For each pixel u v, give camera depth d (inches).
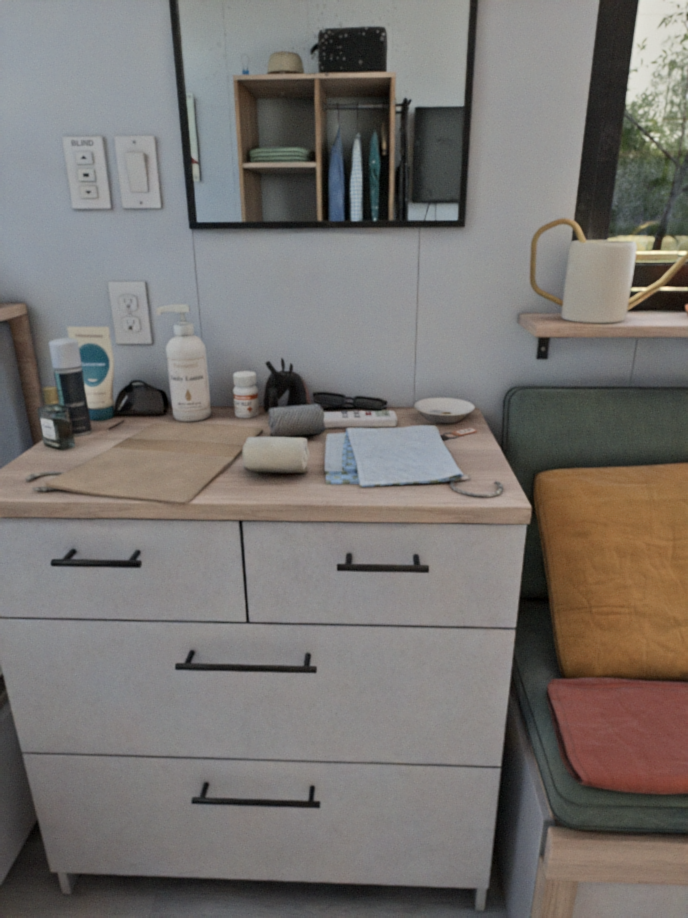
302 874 43.03
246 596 35.95
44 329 48.18
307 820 41.23
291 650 36.52
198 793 40.81
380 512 32.80
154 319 47.54
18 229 45.67
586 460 45.61
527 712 40.25
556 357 47.21
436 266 45.29
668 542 41.07
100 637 36.79
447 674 36.63
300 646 36.40
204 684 37.67
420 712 37.70
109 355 45.47
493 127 42.02
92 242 45.76
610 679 39.07
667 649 39.13
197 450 39.59
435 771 39.27
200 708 38.33
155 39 41.09
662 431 45.09
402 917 44.29
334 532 33.69
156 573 35.08
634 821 33.41
